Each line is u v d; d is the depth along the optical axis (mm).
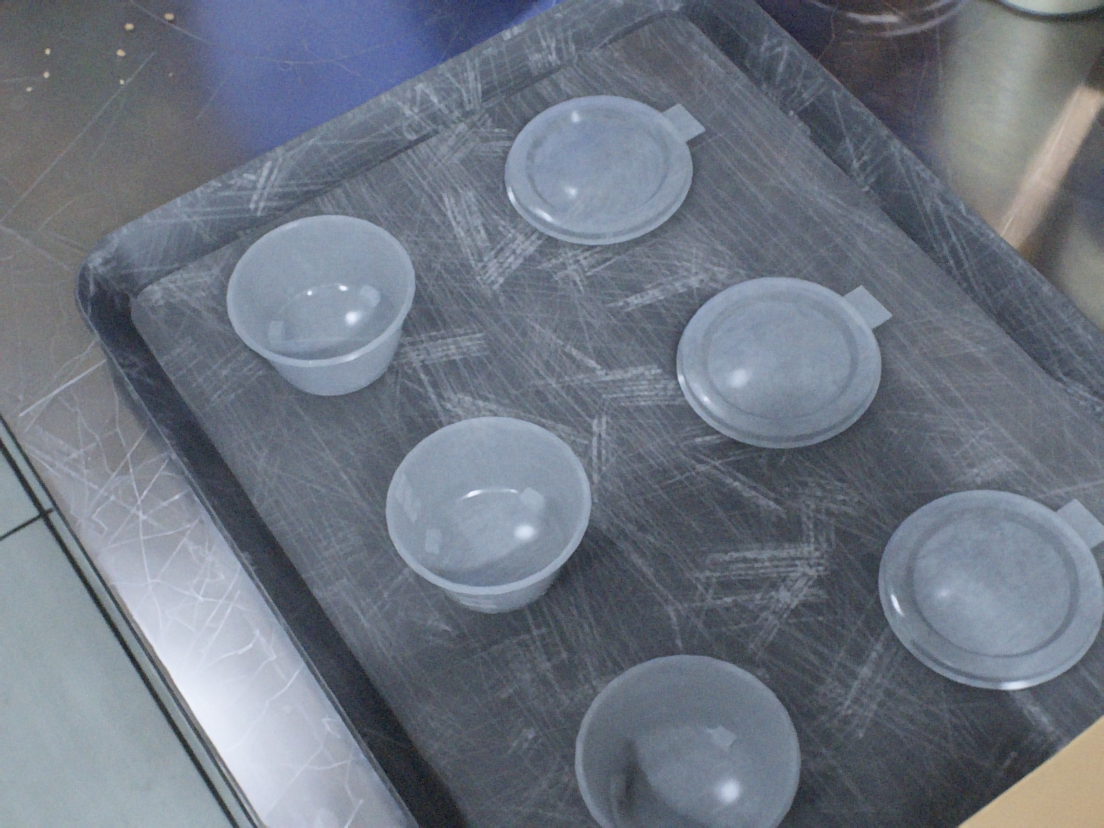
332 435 601
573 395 605
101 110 690
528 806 528
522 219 646
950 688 541
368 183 659
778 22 695
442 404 606
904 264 626
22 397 620
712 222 641
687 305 622
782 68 663
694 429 595
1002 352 604
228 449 600
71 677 1452
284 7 714
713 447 591
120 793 1396
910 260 627
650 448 592
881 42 687
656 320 619
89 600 1488
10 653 1466
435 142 667
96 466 603
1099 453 582
